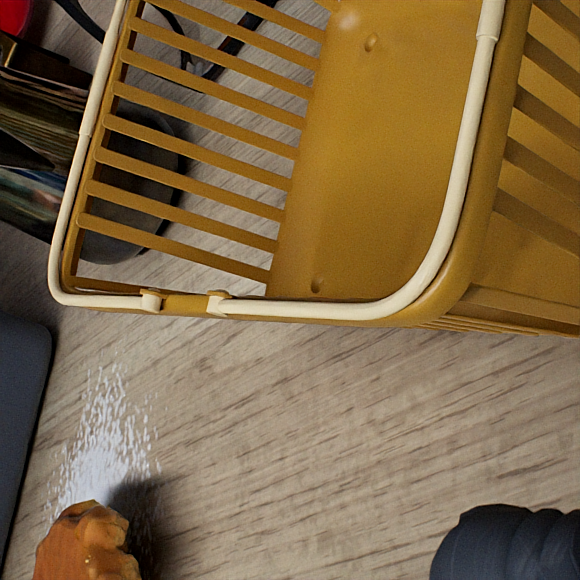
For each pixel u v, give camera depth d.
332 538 0.315
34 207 0.414
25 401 0.485
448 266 0.191
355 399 0.324
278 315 0.223
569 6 0.292
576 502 0.251
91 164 0.328
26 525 0.476
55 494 0.462
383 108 0.346
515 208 0.207
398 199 0.328
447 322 0.244
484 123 0.194
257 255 0.387
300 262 0.356
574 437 0.256
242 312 0.233
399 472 0.300
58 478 0.463
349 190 0.349
